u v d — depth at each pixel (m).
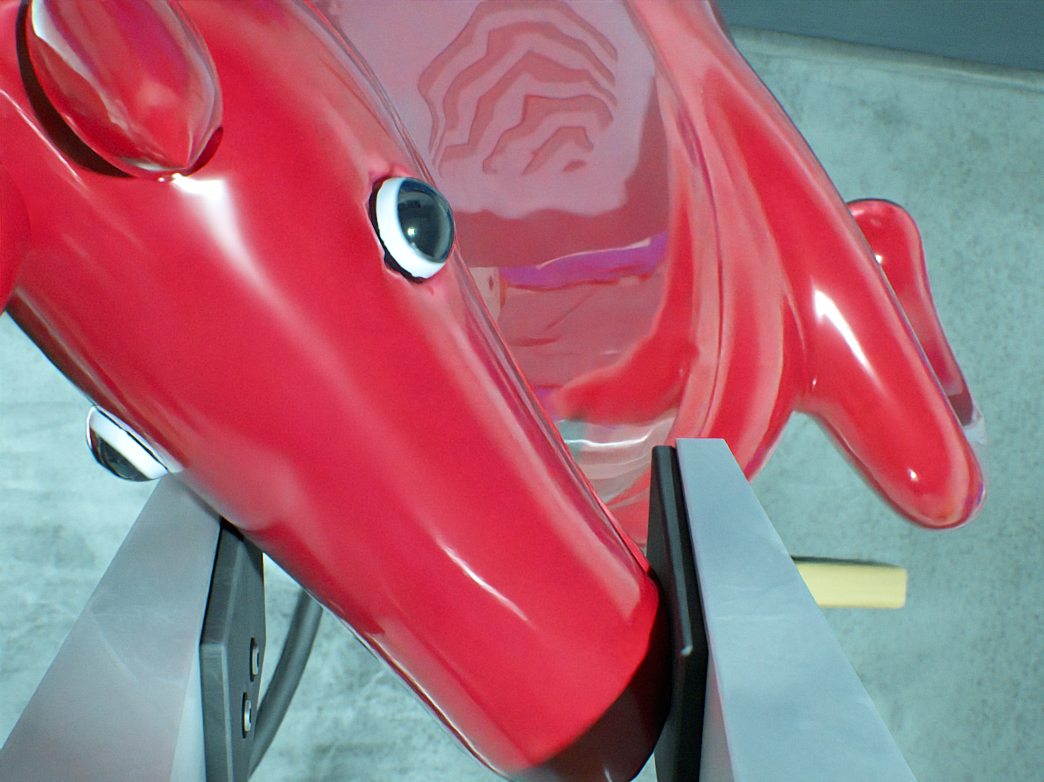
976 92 0.783
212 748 0.174
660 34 0.283
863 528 0.757
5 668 0.584
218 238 0.160
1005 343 0.795
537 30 0.239
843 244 0.294
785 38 0.715
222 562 0.181
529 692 0.173
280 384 0.164
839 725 0.161
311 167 0.164
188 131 0.140
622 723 0.175
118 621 0.171
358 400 0.165
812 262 0.292
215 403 0.164
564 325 0.216
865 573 0.739
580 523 0.176
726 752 0.159
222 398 0.164
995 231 0.790
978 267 0.786
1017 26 0.677
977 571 0.790
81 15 0.145
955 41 0.715
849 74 0.748
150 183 0.159
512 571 0.171
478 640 0.171
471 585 0.170
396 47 0.198
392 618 0.172
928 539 0.775
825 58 0.729
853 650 0.757
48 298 0.163
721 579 0.178
